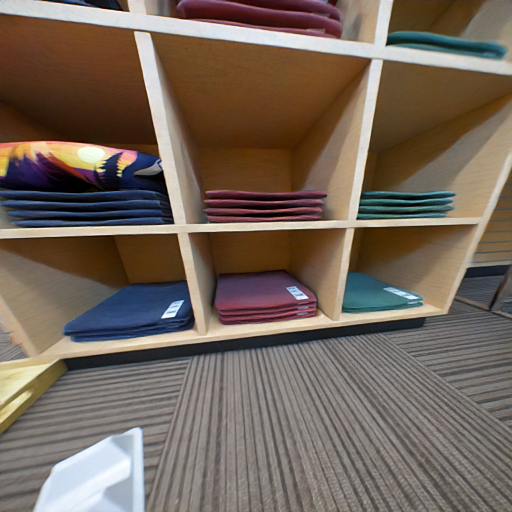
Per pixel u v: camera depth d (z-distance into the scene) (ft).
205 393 1.267
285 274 2.332
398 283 2.183
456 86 1.148
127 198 1.130
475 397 1.195
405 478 0.831
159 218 1.175
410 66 0.988
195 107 1.297
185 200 1.139
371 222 1.277
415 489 0.797
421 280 1.910
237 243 2.444
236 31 0.816
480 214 1.413
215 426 1.061
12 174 0.961
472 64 1.009
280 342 1.735
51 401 1.235
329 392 1.253
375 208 1.348
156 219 1.156
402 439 0.978
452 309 2.332
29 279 1.241
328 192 1.454
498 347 1.642
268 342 1.711
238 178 2.149
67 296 1.508
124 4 1.409
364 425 1.048
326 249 1.571
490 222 3.041
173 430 1.045
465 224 1.509
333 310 1.555
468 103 1.325
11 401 1.109
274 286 1.938
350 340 1.783
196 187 1.616
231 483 0.828
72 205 1.037
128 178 1.031
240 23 0.877
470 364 1.461
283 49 0.873
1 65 0.924
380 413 1.110
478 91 1.199
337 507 0.752
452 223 1.387
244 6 0.850
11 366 1.467
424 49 1.027
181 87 1.102
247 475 0.853
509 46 1.197
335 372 1.415
